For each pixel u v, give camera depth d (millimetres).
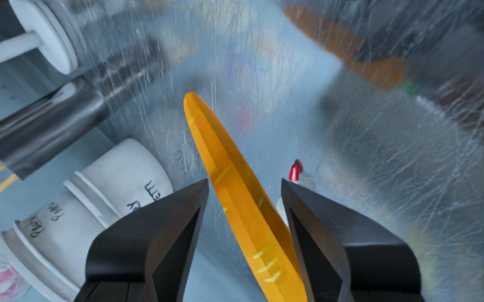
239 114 251
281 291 117
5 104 681
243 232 127
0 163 616
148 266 72
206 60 235
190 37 230
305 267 104
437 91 136
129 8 262
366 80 155
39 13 374
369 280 66
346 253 68
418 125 152
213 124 141
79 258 388
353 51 150
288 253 120
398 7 126
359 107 168
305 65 175
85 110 450
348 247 69
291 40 170
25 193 603
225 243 521
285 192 134
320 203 101
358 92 163
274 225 125
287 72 187
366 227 79
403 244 69
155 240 76
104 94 456
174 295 99
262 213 125
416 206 186
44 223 385
